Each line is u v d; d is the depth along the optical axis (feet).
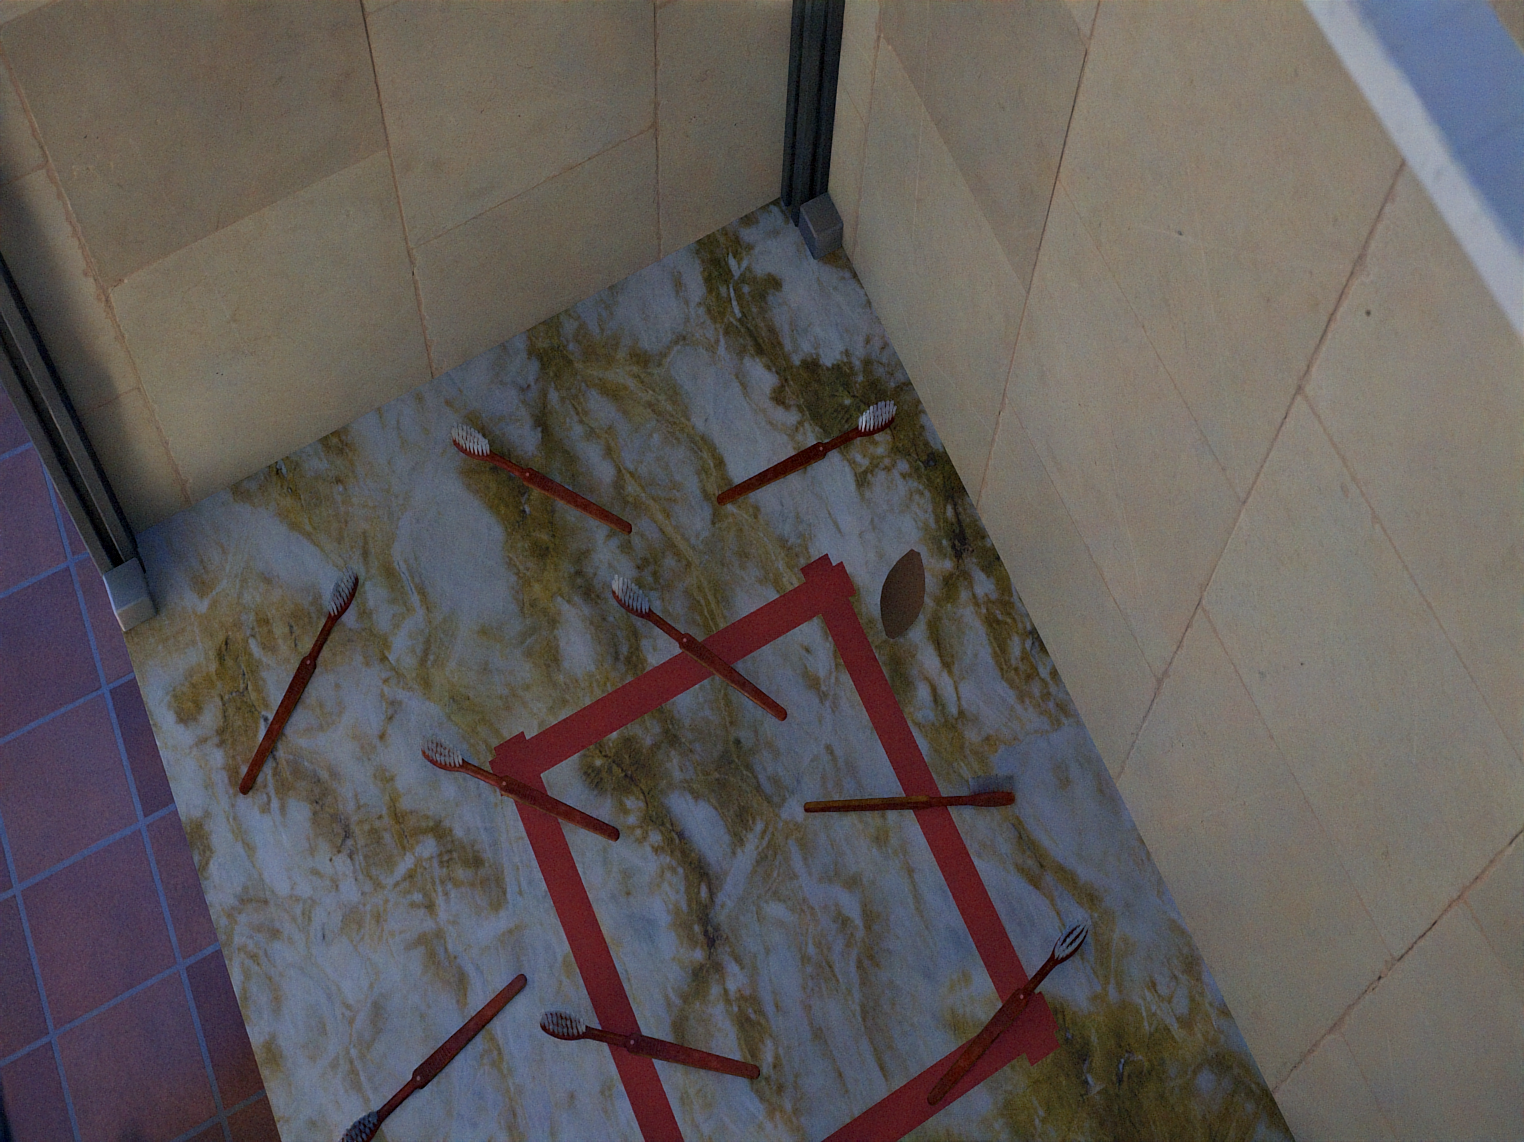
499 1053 4.139
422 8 3.823
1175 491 3.644
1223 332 3.273
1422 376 2.775
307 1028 4.143
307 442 4.683
